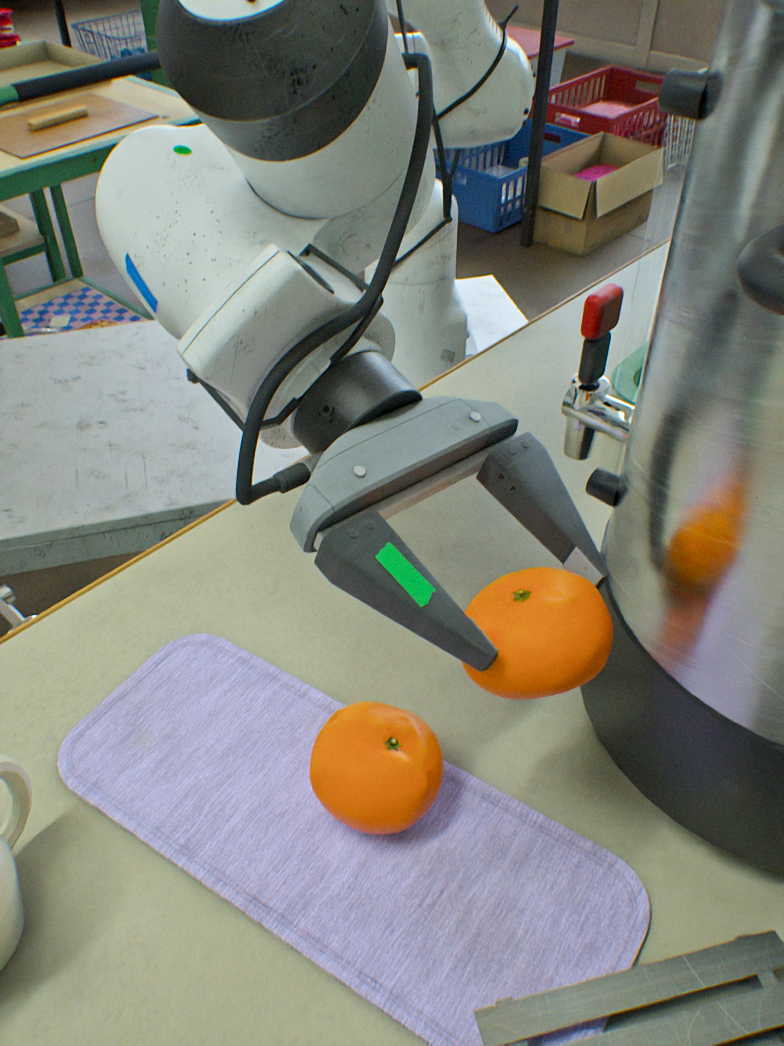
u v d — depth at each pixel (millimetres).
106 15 5566
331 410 406
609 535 459
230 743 504
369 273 1051
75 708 527
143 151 457
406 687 538
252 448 382
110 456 1016
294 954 421
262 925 429
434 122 899
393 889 441
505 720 520
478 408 436
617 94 3899
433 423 419
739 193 292
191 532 643
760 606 349
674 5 4408
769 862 432
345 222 452
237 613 584
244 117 369
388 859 452
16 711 526
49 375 1144
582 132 3455
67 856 458
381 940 422
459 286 1325
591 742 509
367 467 391
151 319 2356
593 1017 386
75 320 2353
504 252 3033
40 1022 399
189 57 364
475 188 3093
